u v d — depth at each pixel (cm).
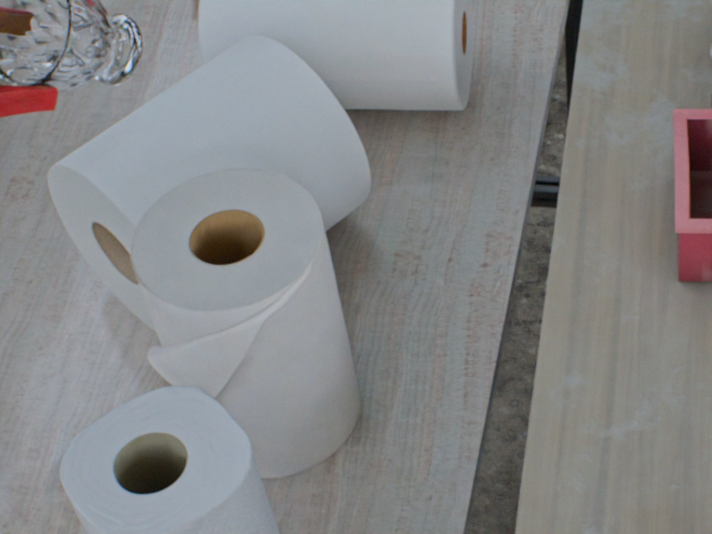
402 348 120.6
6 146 139.8
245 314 98.4
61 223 132.6
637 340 103.6
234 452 86.9
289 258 100.4
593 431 98.8
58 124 141.3
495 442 211.0
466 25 136.6
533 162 133.6
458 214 130.0
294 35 129.4
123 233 113.2
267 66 118.6
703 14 126.1
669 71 121.7
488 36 145.5
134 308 123.7
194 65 145.7
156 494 85.4
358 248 128.2
